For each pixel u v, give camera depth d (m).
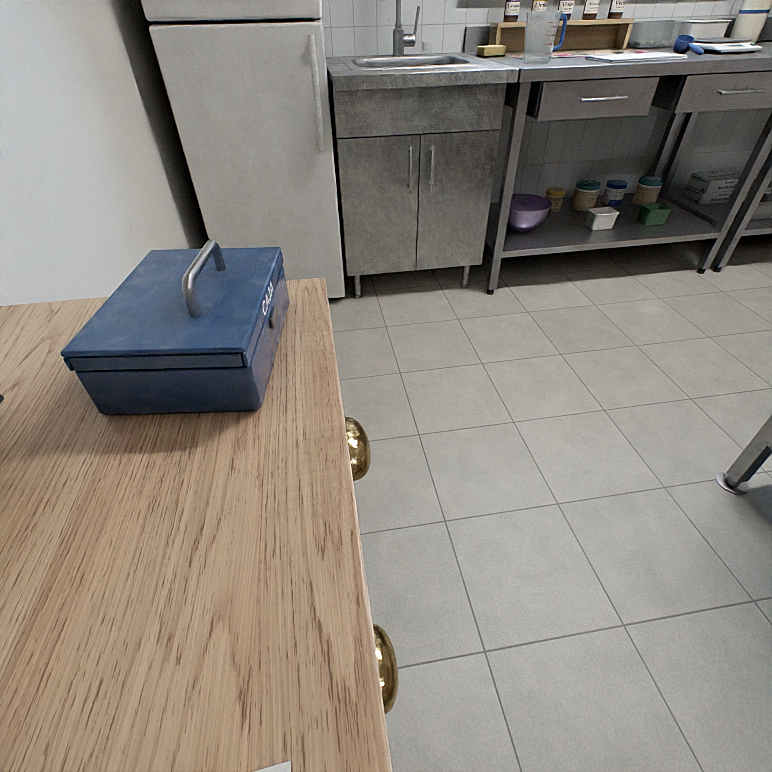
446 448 1.423
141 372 0.374
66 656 0.258
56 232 0.922
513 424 1.498
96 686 0.246
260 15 1.393
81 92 1.101
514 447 1.421
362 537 1.191
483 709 0.899
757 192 2.028
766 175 1.980
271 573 0.293
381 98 1.594
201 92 1.493
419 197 1.843
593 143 2.403
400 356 1.795
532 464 1.368
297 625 0.268
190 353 0.362
